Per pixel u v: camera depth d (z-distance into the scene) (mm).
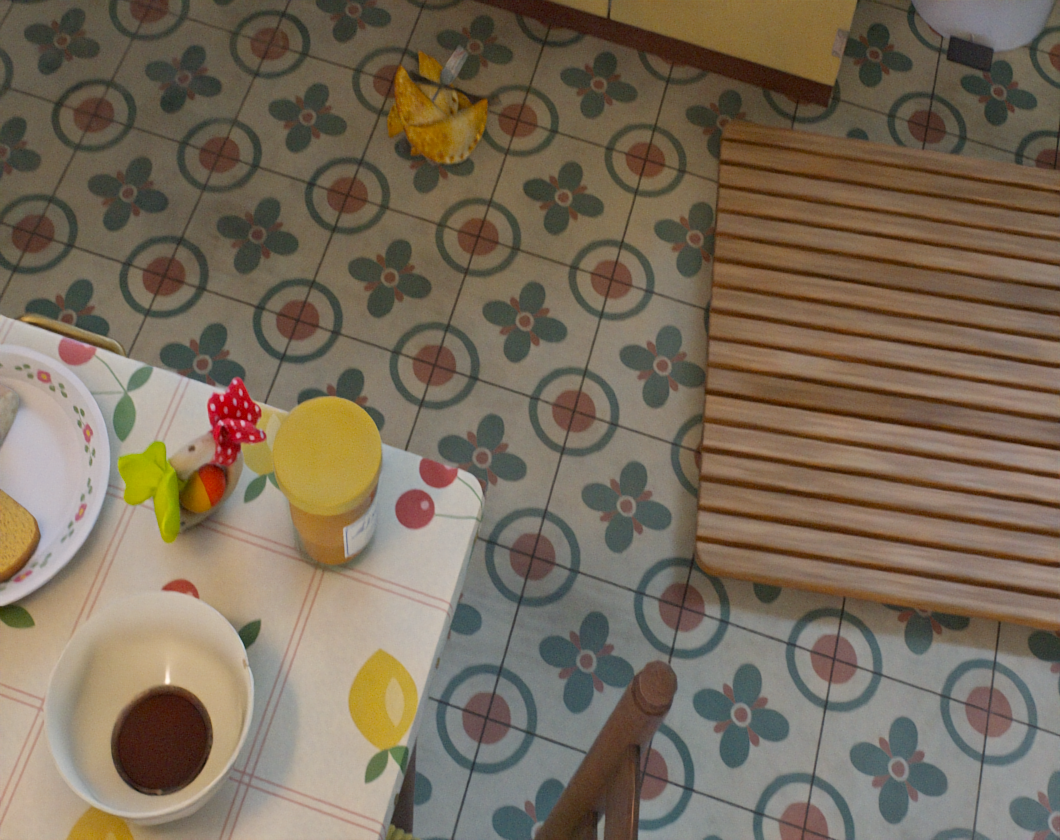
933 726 1938
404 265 2212
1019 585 1995
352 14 2427
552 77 2391
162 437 1191
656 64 2417
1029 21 2434
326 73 2368
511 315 2184
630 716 989
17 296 2149
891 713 1943
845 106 2401
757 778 1893
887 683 1961
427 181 2284
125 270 2180
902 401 2112
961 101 2420
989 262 2230
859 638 1987
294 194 2259
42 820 1050
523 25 2438
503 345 2160
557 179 2300
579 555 2018
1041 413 2118
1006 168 2313
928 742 1928
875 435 2084
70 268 2176
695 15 2259
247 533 1158
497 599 1982
